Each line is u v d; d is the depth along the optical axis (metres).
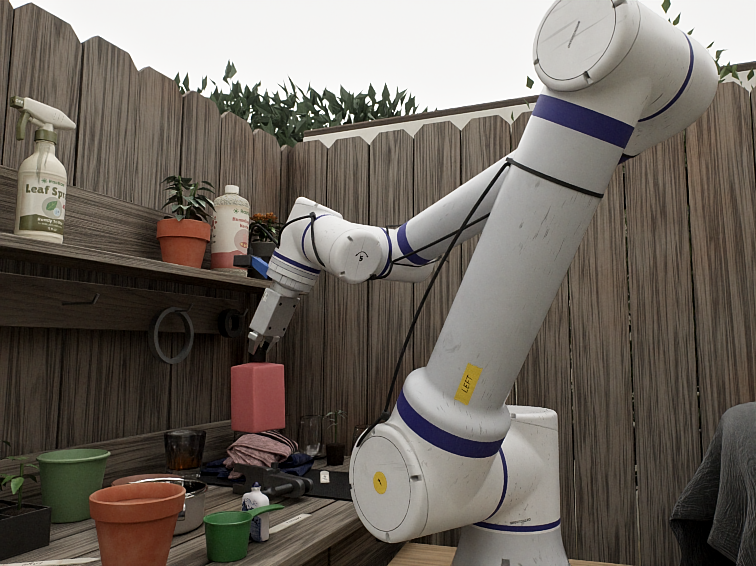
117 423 1.306
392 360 1.768
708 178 1.490
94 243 1.195
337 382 1.829
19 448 1.103
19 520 0.817
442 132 1.783
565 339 1.582
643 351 1.506
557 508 0.959
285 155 1.974
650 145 0.816
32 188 0.972
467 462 0.796
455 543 1.638
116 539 0.696
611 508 1.497
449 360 0.790
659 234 1.520
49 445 1.159
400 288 1.783
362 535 1.064
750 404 1.057
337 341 1.844
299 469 1.295
